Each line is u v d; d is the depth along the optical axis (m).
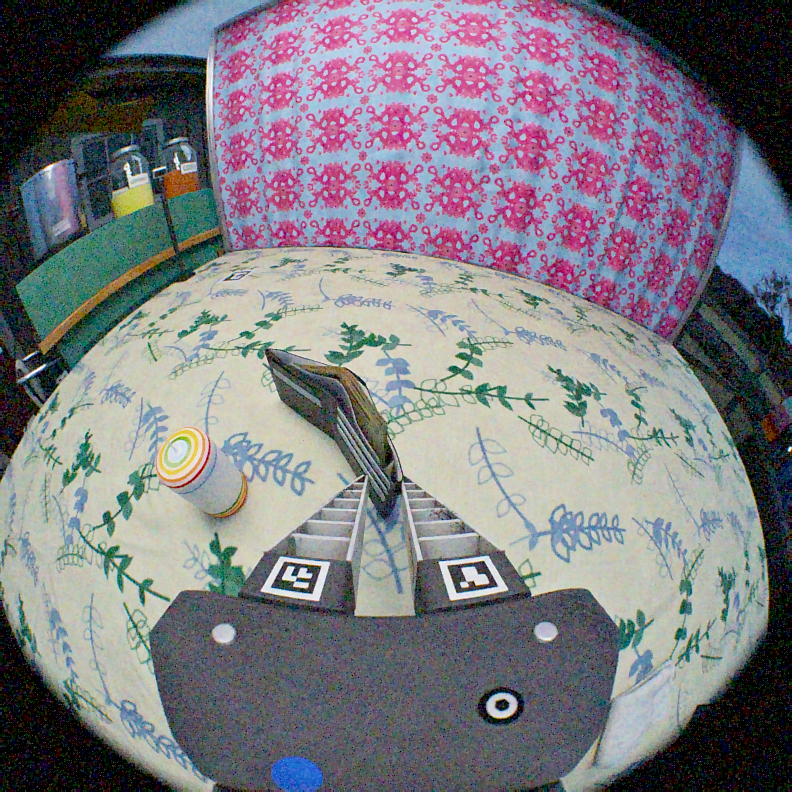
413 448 0.248
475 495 0.215
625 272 0.517
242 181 0.578
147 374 0.301
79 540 0.110
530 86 0.228
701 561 0.109
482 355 0.360
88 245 0.278
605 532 0.177
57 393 0.248
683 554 0.129
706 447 0.240
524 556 0.173
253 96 0.329
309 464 0.229
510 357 0.363
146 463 0.202
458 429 0.266
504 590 0.054
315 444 0.245
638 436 0.263
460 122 0.379
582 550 0.169
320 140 0.477
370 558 0.175
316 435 0.252
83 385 0.273
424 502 0.129
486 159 0.446
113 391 0.270
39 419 0.190
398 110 0.379
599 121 0.222
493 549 0.078
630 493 0.204
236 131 0.425
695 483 0.194
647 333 0.564
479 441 0.256
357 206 0.640
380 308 0.439
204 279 0.587
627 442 0.256
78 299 0.313
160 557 0.141
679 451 0.240
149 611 0.101
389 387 0.304
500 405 0.293
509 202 0.523
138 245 0.463
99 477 0.172
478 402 0.294
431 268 0.620
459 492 0.217
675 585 0.107
